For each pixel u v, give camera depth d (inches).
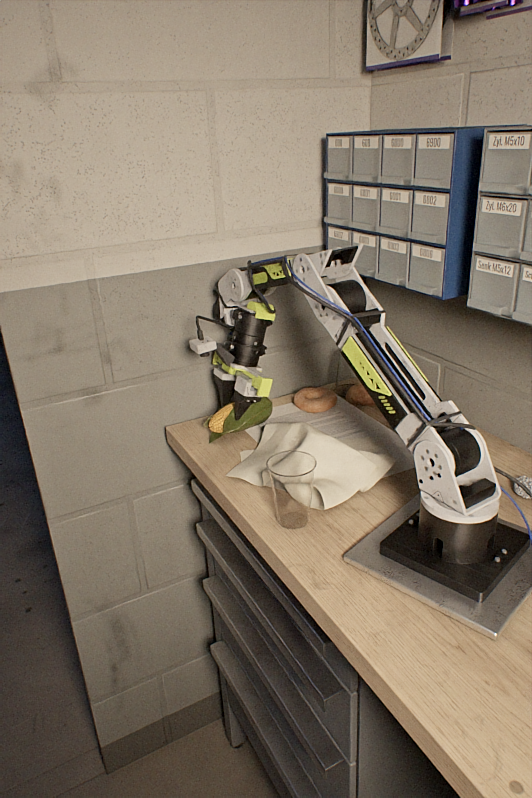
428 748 22.88
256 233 46.07
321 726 36.95
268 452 40.92
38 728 63.50
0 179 36.83
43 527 95.88
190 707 60.68
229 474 39.55
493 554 29.84
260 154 43.98
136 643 54.53
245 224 45.32
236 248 45.64
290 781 41.28
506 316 32.84
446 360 45.88
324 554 31.99
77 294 41.33
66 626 76.33
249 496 37.35
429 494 29.82
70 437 44.70
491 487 29.09
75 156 38.31
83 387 43.84
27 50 35.25
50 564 87.51
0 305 39.30
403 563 30.21
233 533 39.28
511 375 40.54
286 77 42.90
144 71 38.48
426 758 38.17
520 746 21.90
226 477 39.51
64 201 38.92
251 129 43.02
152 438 47.95
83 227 40.00
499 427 42.60
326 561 31.47
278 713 44.10
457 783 21.67
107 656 53.50
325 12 42.61
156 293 43.94
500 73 36.00
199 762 59.20
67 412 43.92
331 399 47.74
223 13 39.50
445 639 26.45
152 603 53.78
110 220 40.65
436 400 30.85
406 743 36.40
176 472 50.13
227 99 41.52
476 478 30.23
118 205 40.55
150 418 47.25
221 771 58.28
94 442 45.74
